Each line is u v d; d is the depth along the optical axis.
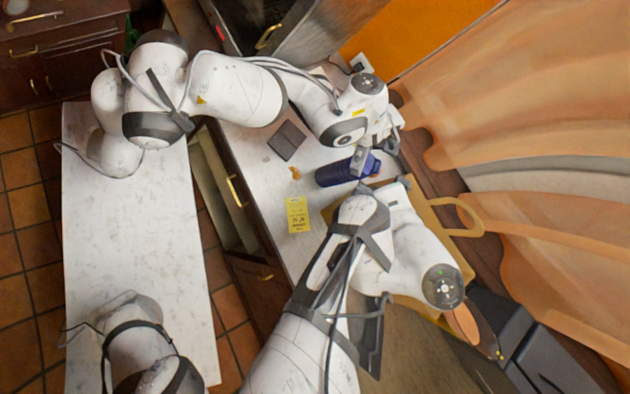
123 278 0.866
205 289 0.873
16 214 1.442
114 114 0.600
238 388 1.133
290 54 0.936
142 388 0.319
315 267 0.408
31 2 1.222
